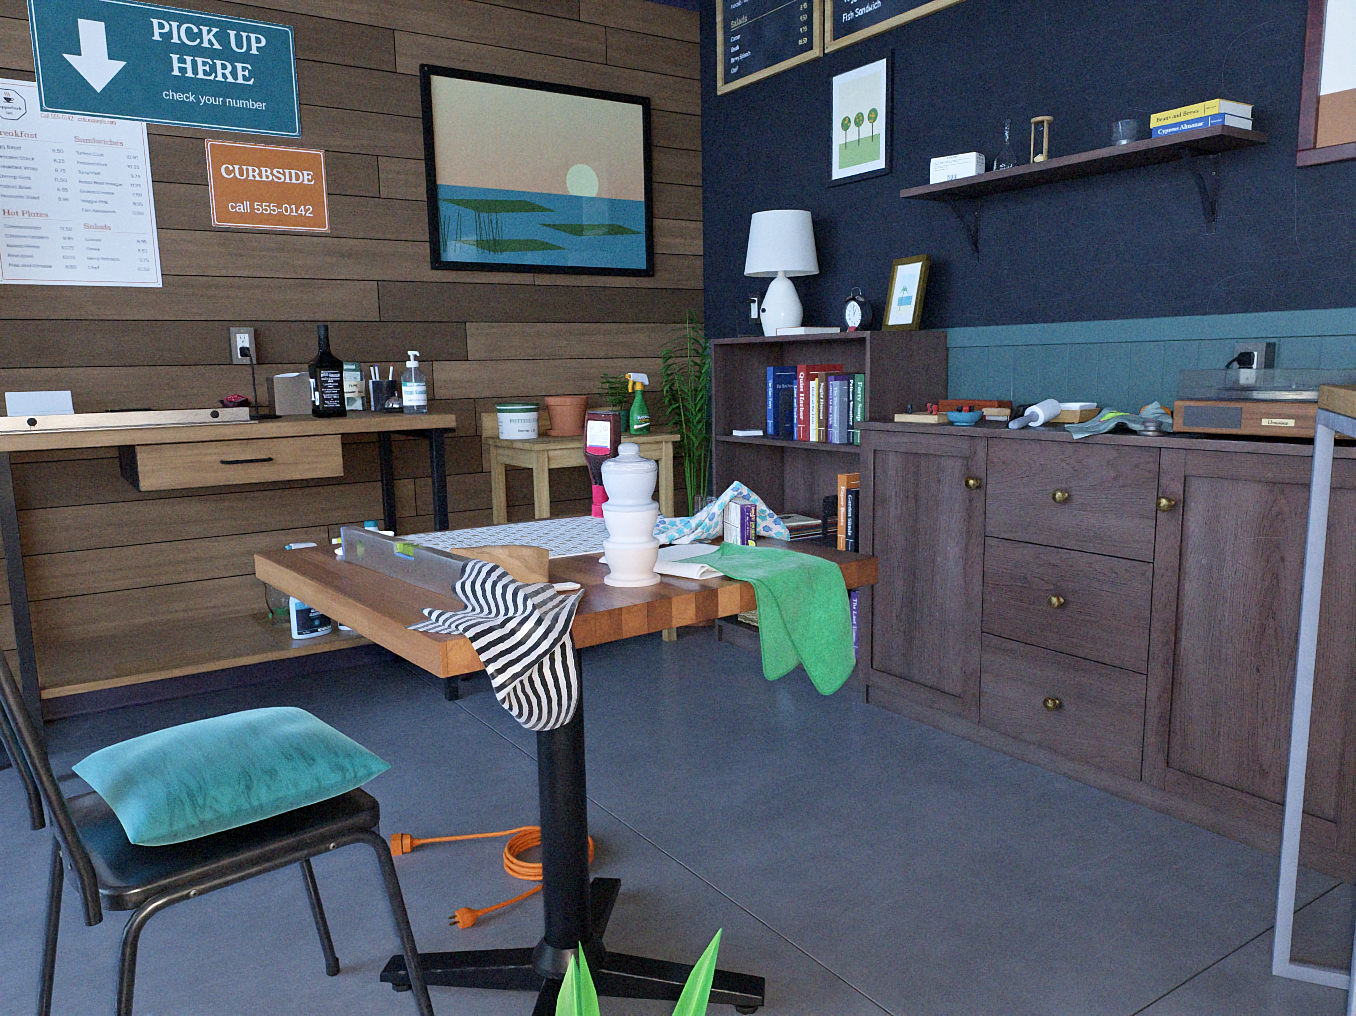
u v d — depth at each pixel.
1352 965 1.152
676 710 3.034
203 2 3.046
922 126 3.130
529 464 3.466
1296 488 1.952
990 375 3.014
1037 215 2.823
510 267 3.668
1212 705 2.138
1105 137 2.629
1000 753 2.654
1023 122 2.829
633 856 2.140
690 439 4.235
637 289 4.004
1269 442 1.972
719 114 3.968
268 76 3.166
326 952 1.726
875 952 1.776
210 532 3.241
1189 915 1.872
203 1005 1.666
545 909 1.627
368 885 2.042
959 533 2.665
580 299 3.870
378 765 1.367
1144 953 1.757
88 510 3.043
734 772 2.567
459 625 1.101
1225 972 1.698
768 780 2.514
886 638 2.934
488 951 1.699
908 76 3.155
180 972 1.759
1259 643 2.043
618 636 1.210
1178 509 2.147
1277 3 2.254
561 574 1.405
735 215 3.951
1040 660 2.483
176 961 1.792
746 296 3.947
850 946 1.796
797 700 3.101
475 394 3.682
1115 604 2.295
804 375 3.277
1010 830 2.222
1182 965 1.720
